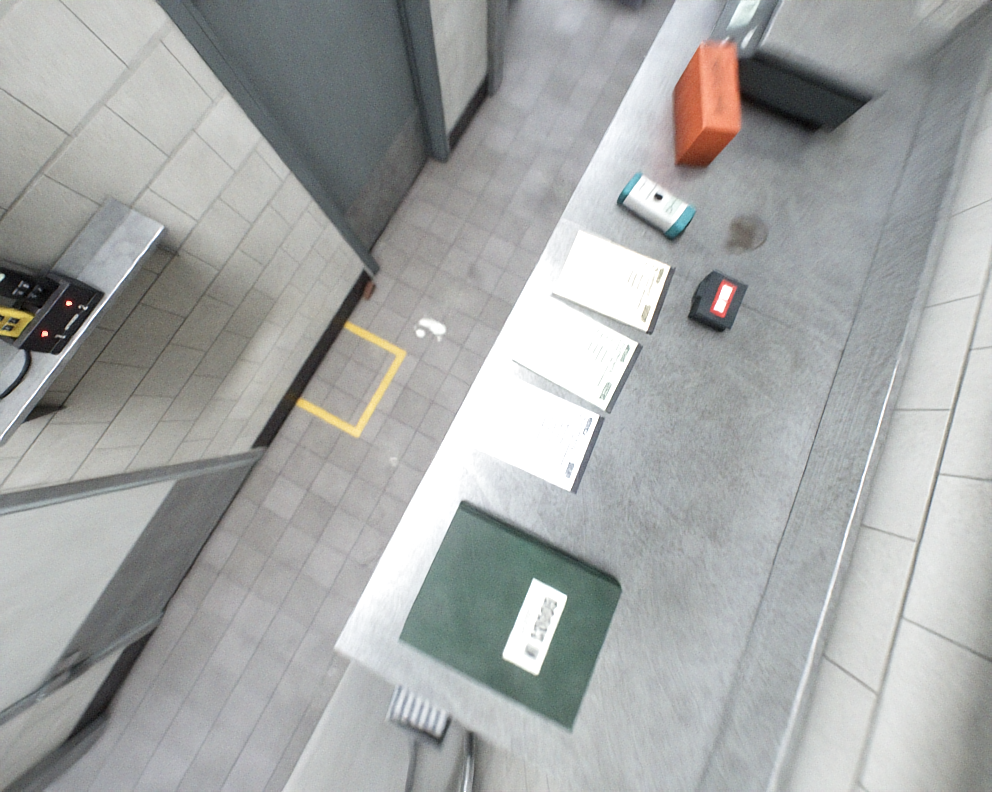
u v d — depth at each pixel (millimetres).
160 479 854
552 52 1590
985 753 206
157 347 686
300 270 963
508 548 343
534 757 331
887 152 463
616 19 1631
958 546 256
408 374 1306
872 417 344
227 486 1137
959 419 291
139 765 1069
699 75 411
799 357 409
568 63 1580
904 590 272
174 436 832
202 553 1182
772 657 325
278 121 769
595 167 451
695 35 493
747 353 408
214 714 1097
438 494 374
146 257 532
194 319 732
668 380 401
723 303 397
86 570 785
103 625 916
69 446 622
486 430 381
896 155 462
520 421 383
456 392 1297
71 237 490
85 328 503
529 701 319
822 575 319
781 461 386
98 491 715
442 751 738
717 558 367
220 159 626
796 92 429
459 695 340
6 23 363
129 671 1115
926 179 417
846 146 463
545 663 325
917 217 404
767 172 454
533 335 401
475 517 348
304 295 1031
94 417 638
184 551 1090
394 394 1292
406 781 620
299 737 1090
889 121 472
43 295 458
